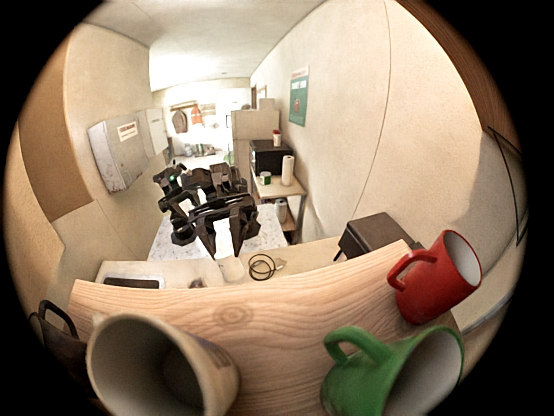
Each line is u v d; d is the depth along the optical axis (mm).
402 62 257
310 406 54
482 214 137
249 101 3968
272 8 518
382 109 463
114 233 745
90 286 118
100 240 597
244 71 2932
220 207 327
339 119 769
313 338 114
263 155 1447
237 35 1017
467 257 70
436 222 322
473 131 121
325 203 1100
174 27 572
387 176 535
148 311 122
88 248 482
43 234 65
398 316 112
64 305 185
